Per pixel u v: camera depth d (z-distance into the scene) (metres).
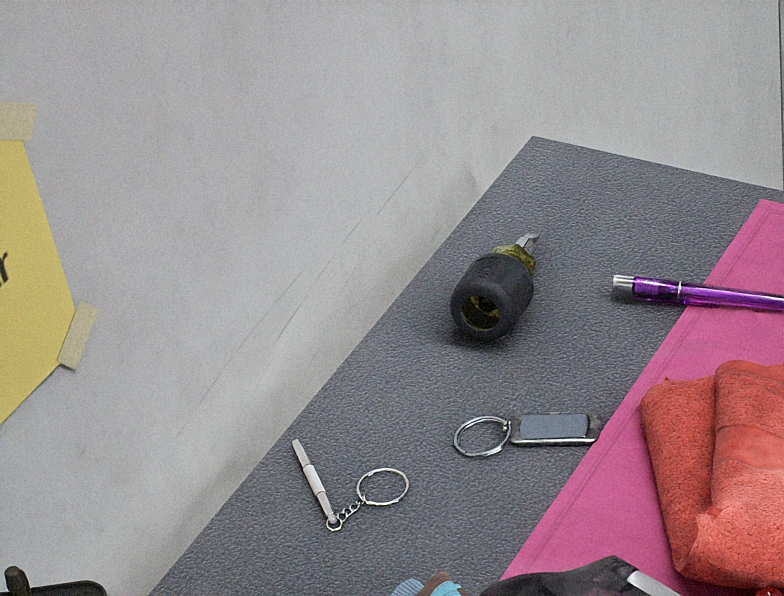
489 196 1.311
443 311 1.228
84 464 1.097
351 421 1.164
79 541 1.109
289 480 1.134
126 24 1.039
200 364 1.172
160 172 1.094
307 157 1.220
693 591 1.029
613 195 1.293
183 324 1.147
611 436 1.124
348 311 1.306
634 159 1.319
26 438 1.048
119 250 1.079
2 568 1.056
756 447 1.043
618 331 1.191
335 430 1.160
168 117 1.089
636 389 1.150
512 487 1.105
